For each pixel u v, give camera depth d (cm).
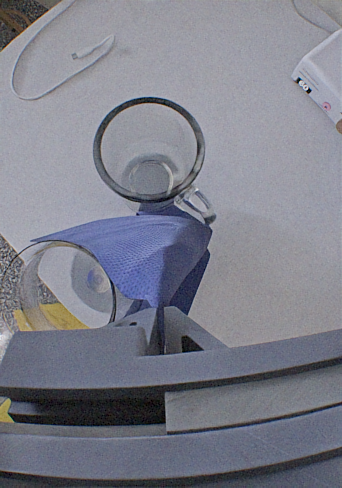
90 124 33.3
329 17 35.5
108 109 33.5
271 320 33.5
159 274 12.8
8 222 32.5
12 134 32.9
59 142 33.1
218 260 33.4
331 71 29.6
